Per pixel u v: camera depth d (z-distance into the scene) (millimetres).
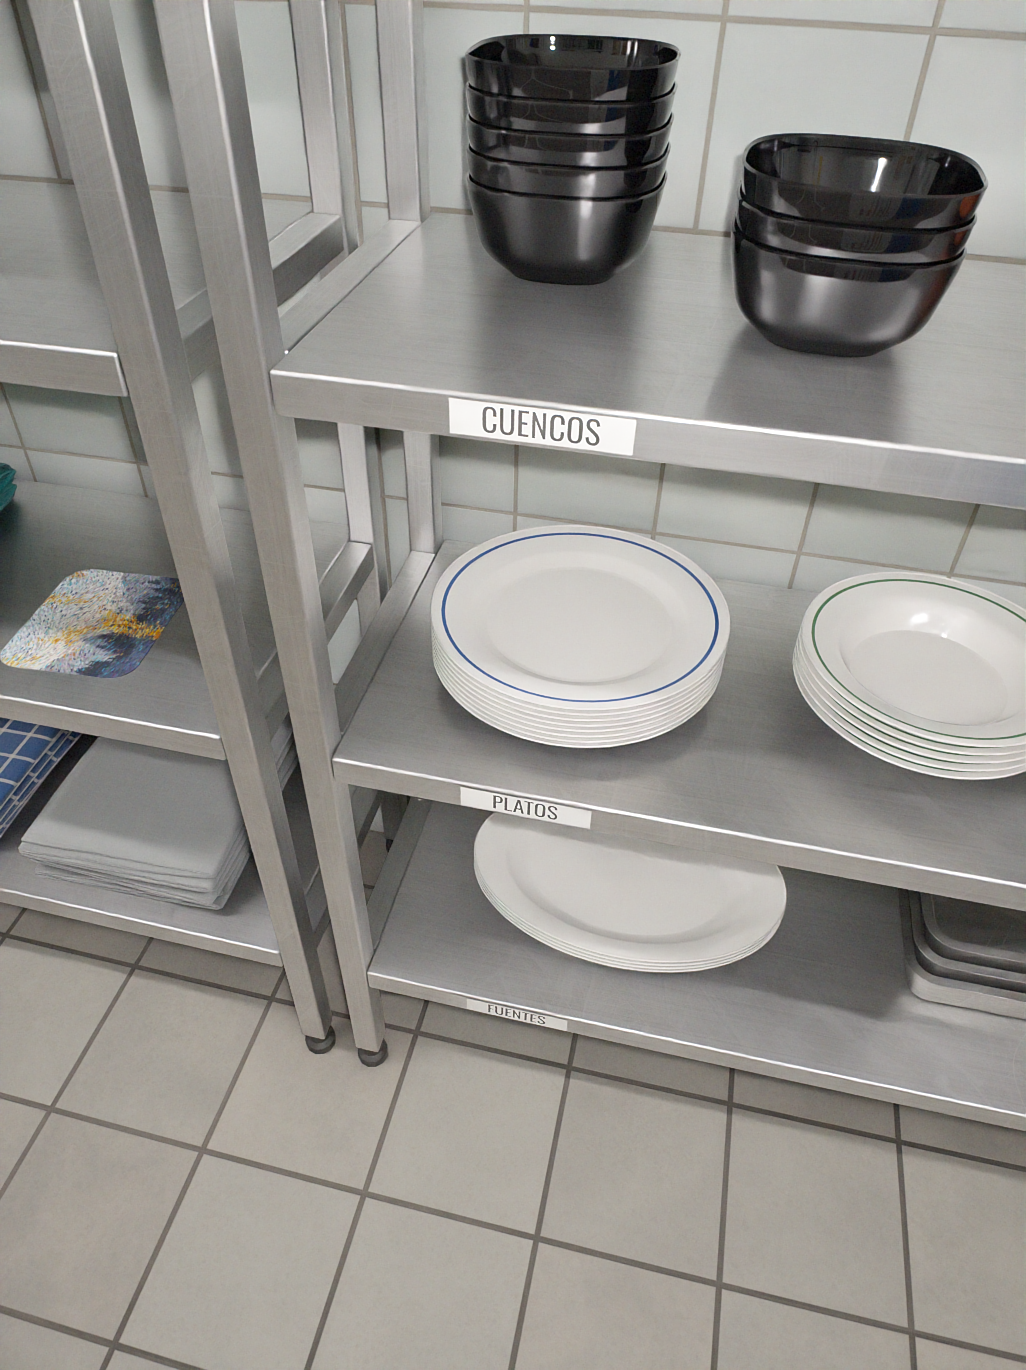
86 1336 940
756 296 561
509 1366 929
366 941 998
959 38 655
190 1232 1015
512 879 1062
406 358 575
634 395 541
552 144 588
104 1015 1204
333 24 721
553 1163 1077
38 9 455
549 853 1106
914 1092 923
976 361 588
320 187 792
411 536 1011
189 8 441
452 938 1048
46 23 459
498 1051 1178
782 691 858
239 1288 976
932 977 946
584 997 996
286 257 717
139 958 1267
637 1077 1155
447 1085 1144
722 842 743
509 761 787
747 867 1077
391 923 1061
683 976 1016
